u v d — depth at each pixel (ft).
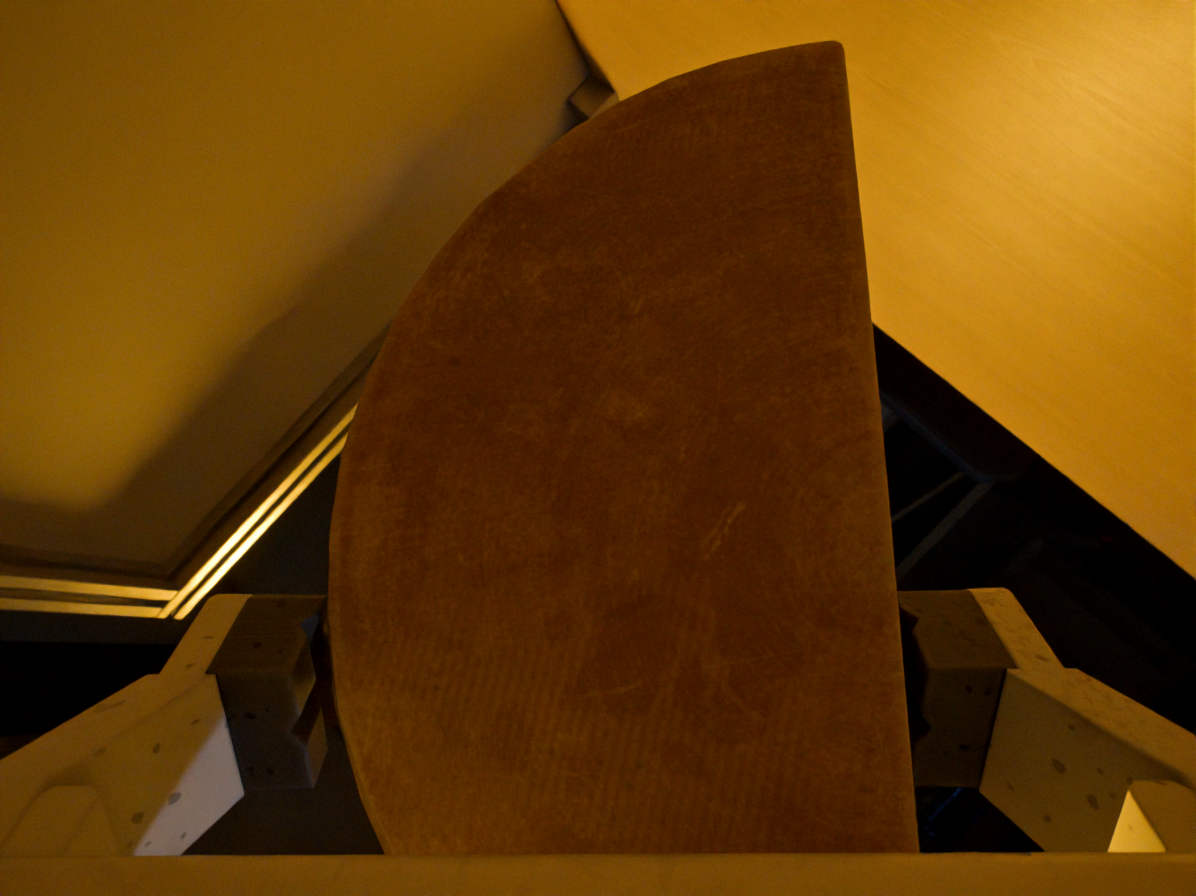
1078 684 0.319
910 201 1.904
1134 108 1.167
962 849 12.637
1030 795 0.331
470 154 2.868
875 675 0.334
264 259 2.578
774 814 0.326
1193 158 1.157
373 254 2.874
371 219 2.762
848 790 0.325
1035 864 0.224
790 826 0.325
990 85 1.364
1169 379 1.664
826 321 0.372
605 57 2.740
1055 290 1.727
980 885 0.217
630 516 0.359
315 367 3.056
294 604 0.370
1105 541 10.983
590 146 0.410
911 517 8.882
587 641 0.348
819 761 0.329
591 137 0.411
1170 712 11.731
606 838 0.331
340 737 8.859
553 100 2.964
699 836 0.327
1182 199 1.237
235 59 2.104
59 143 1.957
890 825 0.321
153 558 3.157
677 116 0.408
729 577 0.348
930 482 8.973
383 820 0.343
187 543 3.195
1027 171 1.474
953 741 0.345
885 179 1.912
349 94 2.392
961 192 1.702
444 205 2.947
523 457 0.372
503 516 0.366
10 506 2.554
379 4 2.268
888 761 0.326
